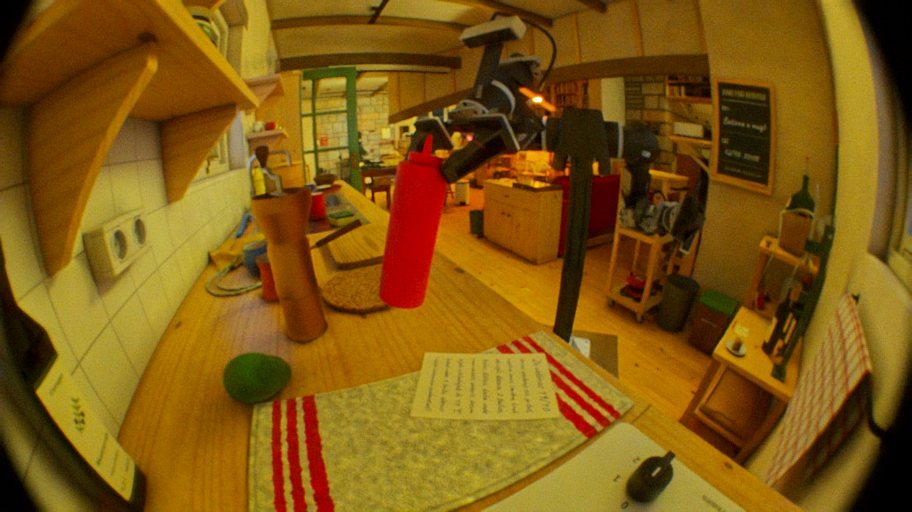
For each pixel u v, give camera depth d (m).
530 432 0.246
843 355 0.156
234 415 0.249
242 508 0.149
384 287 0.341
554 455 0.216
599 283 2.445
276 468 0.196
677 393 1.168
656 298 1.906
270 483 0.179
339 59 3.202
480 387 0.308
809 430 0.173
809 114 0.629
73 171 0.109
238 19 0.988
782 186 0.952
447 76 4.114
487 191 3.353
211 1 0.344
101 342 0.185
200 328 0.397
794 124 0.759
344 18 2.375
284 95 1.804
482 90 0.331
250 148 1.437
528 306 2.178
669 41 1.536
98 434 0.091
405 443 0.241
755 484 0.104
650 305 1.828
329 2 2.003
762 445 0.516
